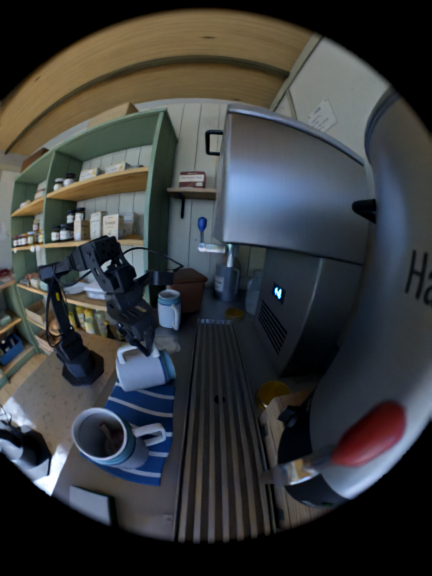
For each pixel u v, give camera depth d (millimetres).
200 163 752
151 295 668
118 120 400
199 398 261
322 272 229
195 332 480
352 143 169
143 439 140
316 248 214
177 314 468
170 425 191
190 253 905
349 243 207
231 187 195
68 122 487
